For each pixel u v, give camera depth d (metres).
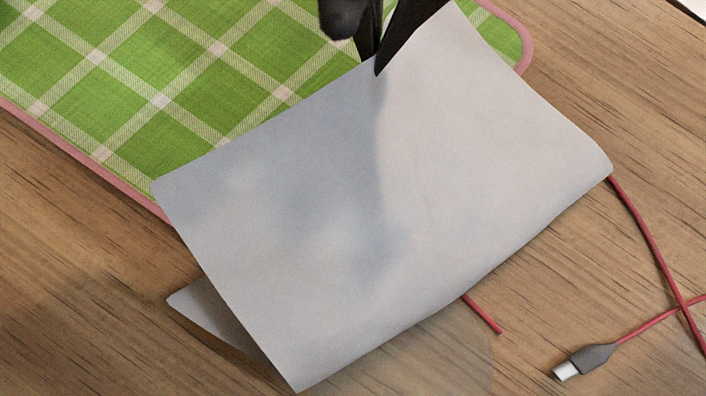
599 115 0.472
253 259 0.350
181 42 0.475
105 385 0.457
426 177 0.391
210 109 0.470
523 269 0.462
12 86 0.472
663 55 0.476
